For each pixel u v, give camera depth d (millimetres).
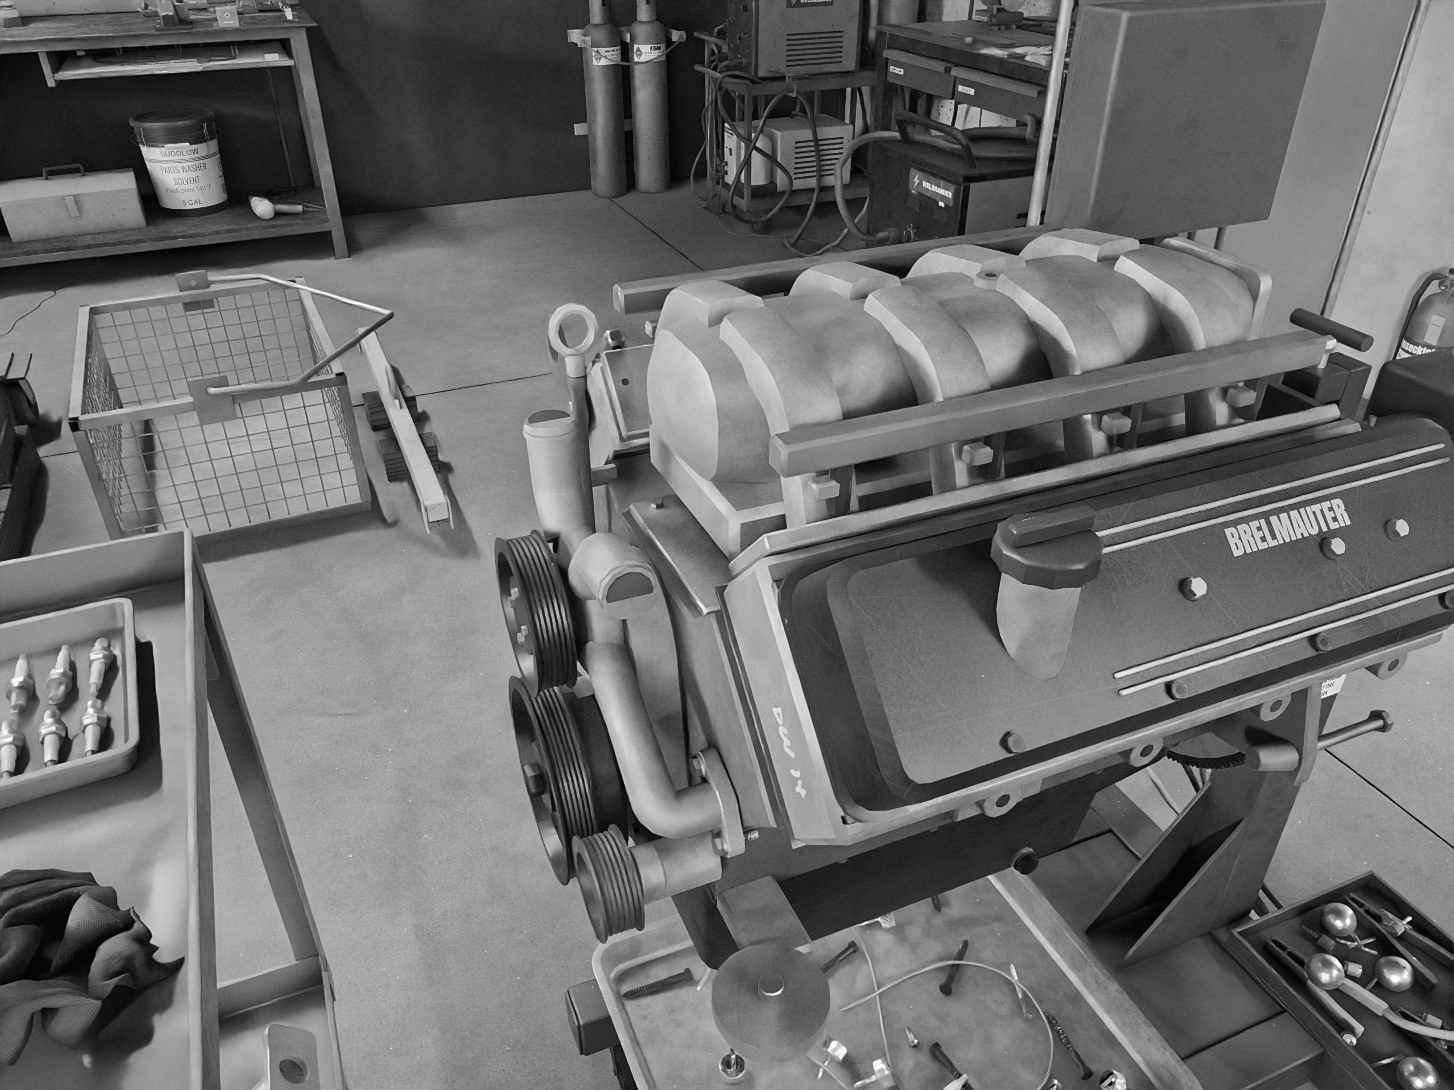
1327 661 659
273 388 2423
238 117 4714
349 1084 1464
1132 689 606
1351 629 663
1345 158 2567
